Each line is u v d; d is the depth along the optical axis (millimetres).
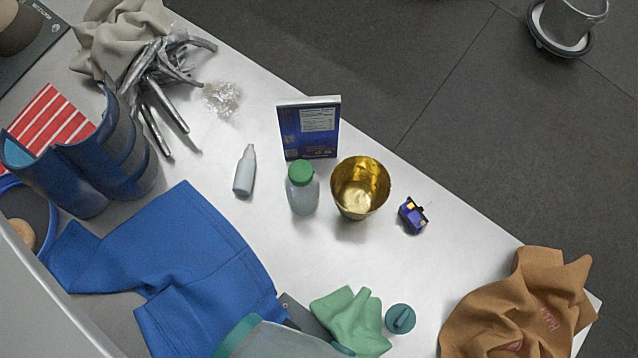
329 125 610
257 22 1949
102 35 679
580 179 1644
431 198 685
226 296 625
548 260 642
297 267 649
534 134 1722
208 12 1980
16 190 695
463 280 636
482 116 1754
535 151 1693
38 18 823
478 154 1692
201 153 720
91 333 181
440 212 676
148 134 735
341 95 1797
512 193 1629
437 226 668
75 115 752
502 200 1619
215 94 761
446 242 658
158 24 717
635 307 1438
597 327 1421
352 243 661
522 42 1900
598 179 1643
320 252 657
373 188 664
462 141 1714
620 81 1826
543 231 1569
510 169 1666
